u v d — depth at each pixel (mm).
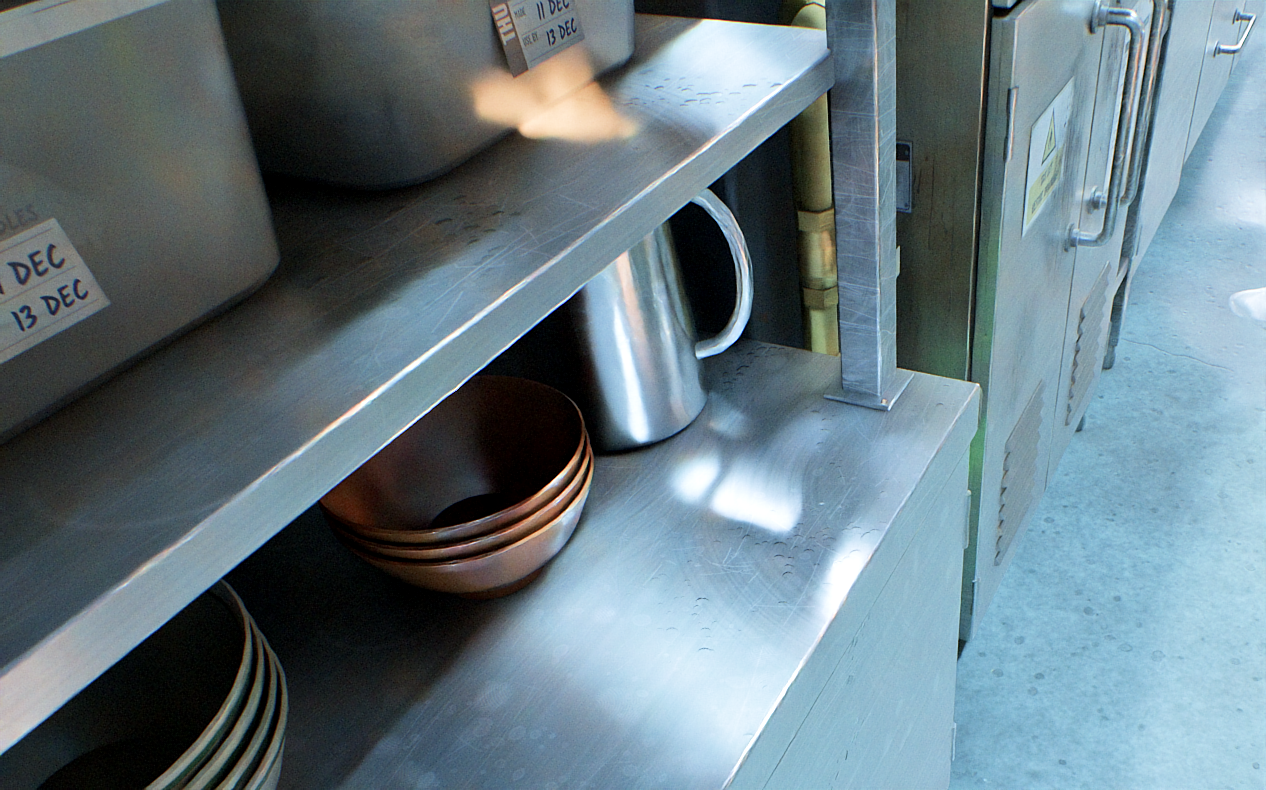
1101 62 982
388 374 332
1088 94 969
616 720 504
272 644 551
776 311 807
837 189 597
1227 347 1794
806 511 611
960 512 758
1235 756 1180
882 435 662
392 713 513
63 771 441
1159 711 1231
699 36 570
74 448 310
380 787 481
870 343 660
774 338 817
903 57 761
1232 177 2286
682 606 558
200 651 446
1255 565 1403
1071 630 1331
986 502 1039
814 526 601
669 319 624
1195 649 1299
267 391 328
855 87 552
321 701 521
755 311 775
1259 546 1429
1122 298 1662
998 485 1071
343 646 548
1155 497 1514
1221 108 2576
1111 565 1415
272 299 372
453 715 511
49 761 441
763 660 528
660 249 599
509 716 509
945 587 779
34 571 270
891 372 691
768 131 505
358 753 496
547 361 621
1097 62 967
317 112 433
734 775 479
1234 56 2290
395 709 515
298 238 407
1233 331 1830
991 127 772
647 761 485
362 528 487
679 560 585
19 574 269
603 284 585
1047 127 862
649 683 520
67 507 289
